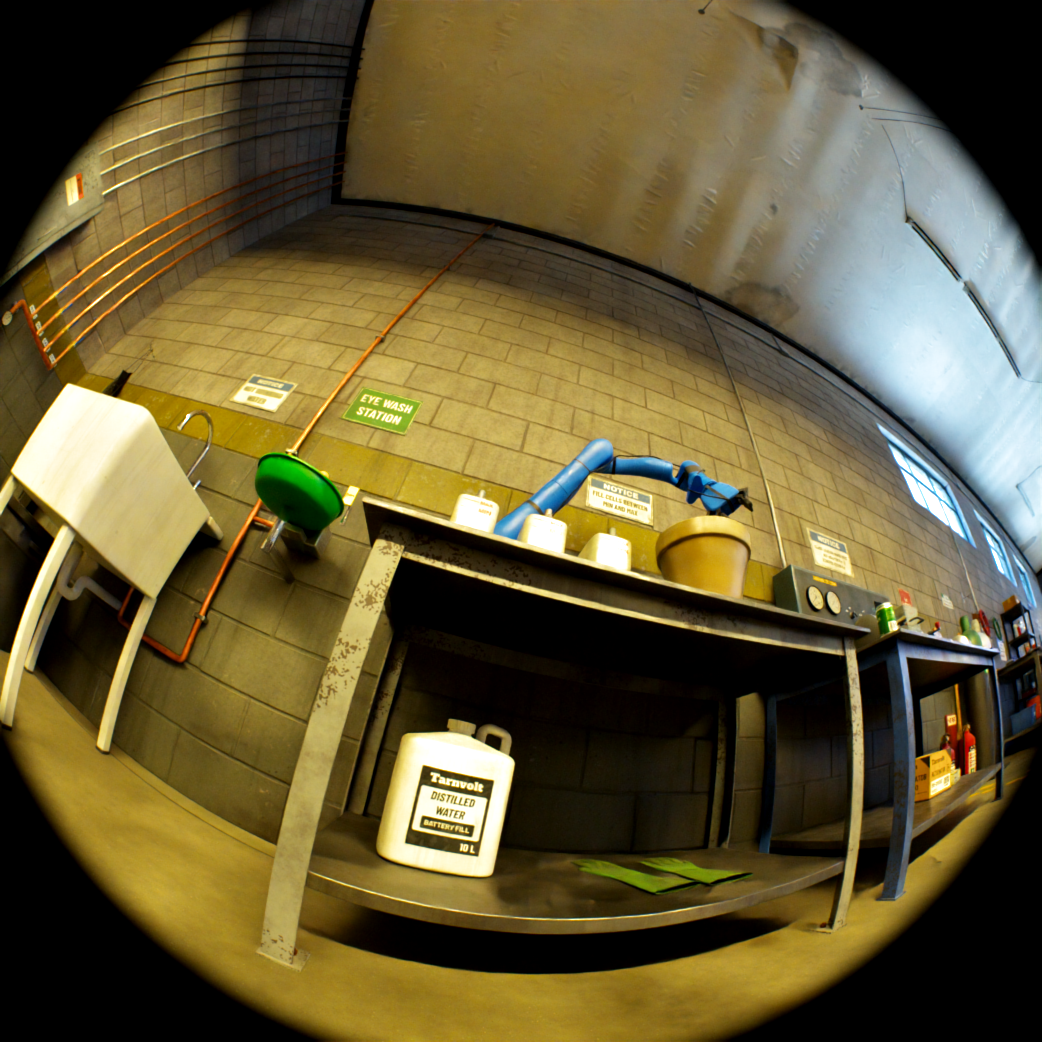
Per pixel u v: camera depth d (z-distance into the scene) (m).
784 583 1.449
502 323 2.211
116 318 1.385
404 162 2.964
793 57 1.173
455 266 2.579
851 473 2.412
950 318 2.579
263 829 0.673
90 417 0.576
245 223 2.132
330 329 1.853
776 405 2.584
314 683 0.964
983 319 2.243
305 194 2.652
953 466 4.096
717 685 1.198
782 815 0.960
